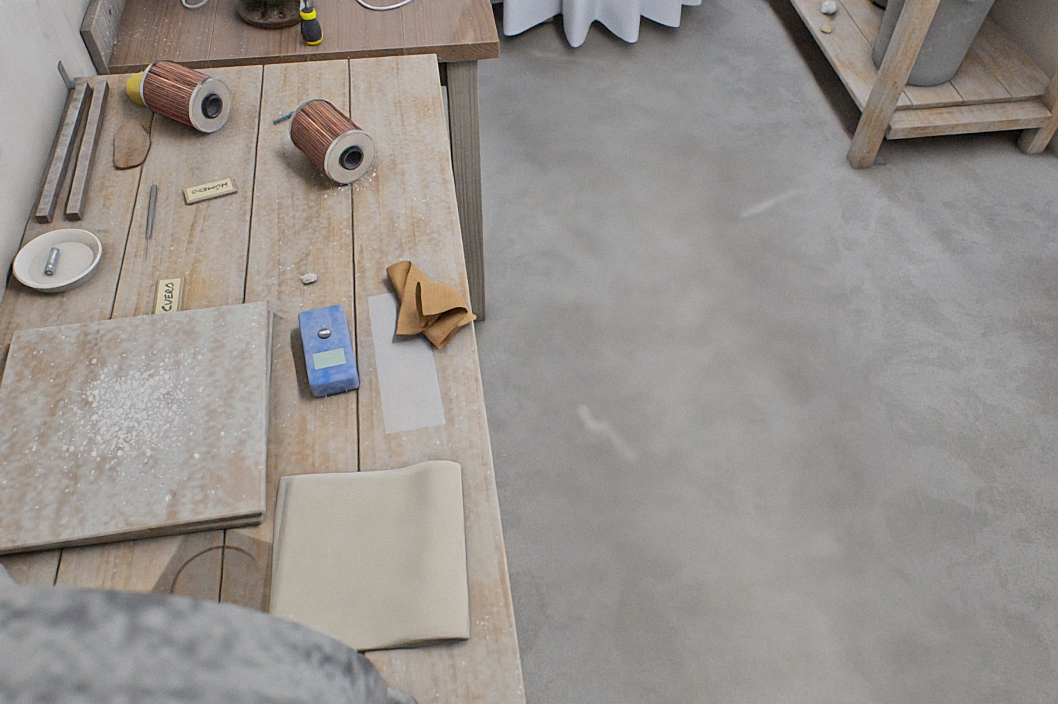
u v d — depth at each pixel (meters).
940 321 2.239
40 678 0.365
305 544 0.887
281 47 1.560
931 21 2.427
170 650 0.399
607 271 2.333
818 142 2.703
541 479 1.923
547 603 1.742
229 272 1.136
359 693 0.490
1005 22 2.845
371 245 1.172
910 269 2.357
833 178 2.595
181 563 0.878
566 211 2.482
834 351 2.170
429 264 1.151
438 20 1.626
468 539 0.900
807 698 1.633
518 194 2.525
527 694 1.628
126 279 1.125
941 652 1.692
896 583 1.781
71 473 0.914
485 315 2.200
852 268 2.356
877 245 2.415
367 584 0.862
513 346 2.162
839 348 2.176
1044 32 2.676
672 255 2.376
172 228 1.186
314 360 1.011
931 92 2.574
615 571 1.788
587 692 1.633
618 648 1.686
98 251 1.128
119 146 1.287
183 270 1.137
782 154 2.663
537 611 1.731
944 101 2.547
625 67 2.946
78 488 0.903
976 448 1.994
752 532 1.849
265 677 0.427
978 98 2.559
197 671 0.402
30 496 0.896
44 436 0.942
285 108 1.363
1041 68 2.704
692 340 2.185
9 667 0.363
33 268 1.124
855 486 1.925
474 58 1.605
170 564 0.877
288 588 0.857
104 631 0.388
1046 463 1.972
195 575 0.870
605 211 2.484
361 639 0.828
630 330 2.202
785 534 1.848
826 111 2.807
